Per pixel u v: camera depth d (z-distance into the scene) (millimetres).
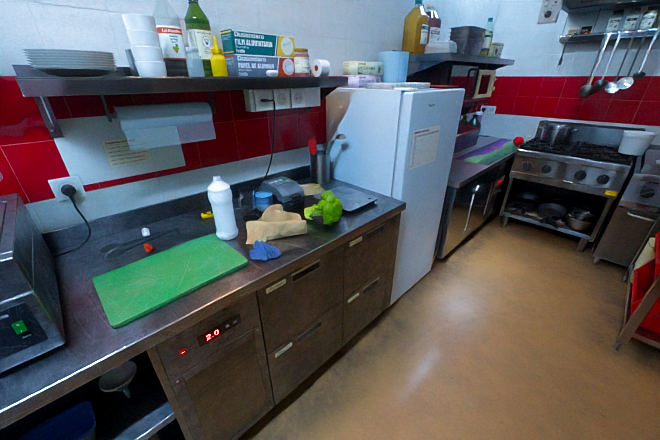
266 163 1600
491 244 2725
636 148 2247
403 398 1421
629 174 2414
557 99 2901
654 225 1999
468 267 2397
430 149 1605
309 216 1260
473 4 2629
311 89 1370
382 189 1618
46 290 692
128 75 1050
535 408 1378
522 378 1515
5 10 816
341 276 1287
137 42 869
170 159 1245
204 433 993
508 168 2832
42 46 887
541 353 1651
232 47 1166
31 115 916
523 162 2666
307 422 1323
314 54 1593
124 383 868
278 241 1115
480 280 2244
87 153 1043
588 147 2565
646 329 1598
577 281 2231
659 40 2328
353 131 1637
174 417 905
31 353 623
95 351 669
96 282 871
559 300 2042
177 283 866
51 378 609
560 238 2825
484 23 2901
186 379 863
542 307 1980
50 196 1010
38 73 894
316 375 1531
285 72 1377
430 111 1473
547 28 2788
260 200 1297
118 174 1129
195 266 944
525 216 2847
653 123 2492
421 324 1846
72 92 756
